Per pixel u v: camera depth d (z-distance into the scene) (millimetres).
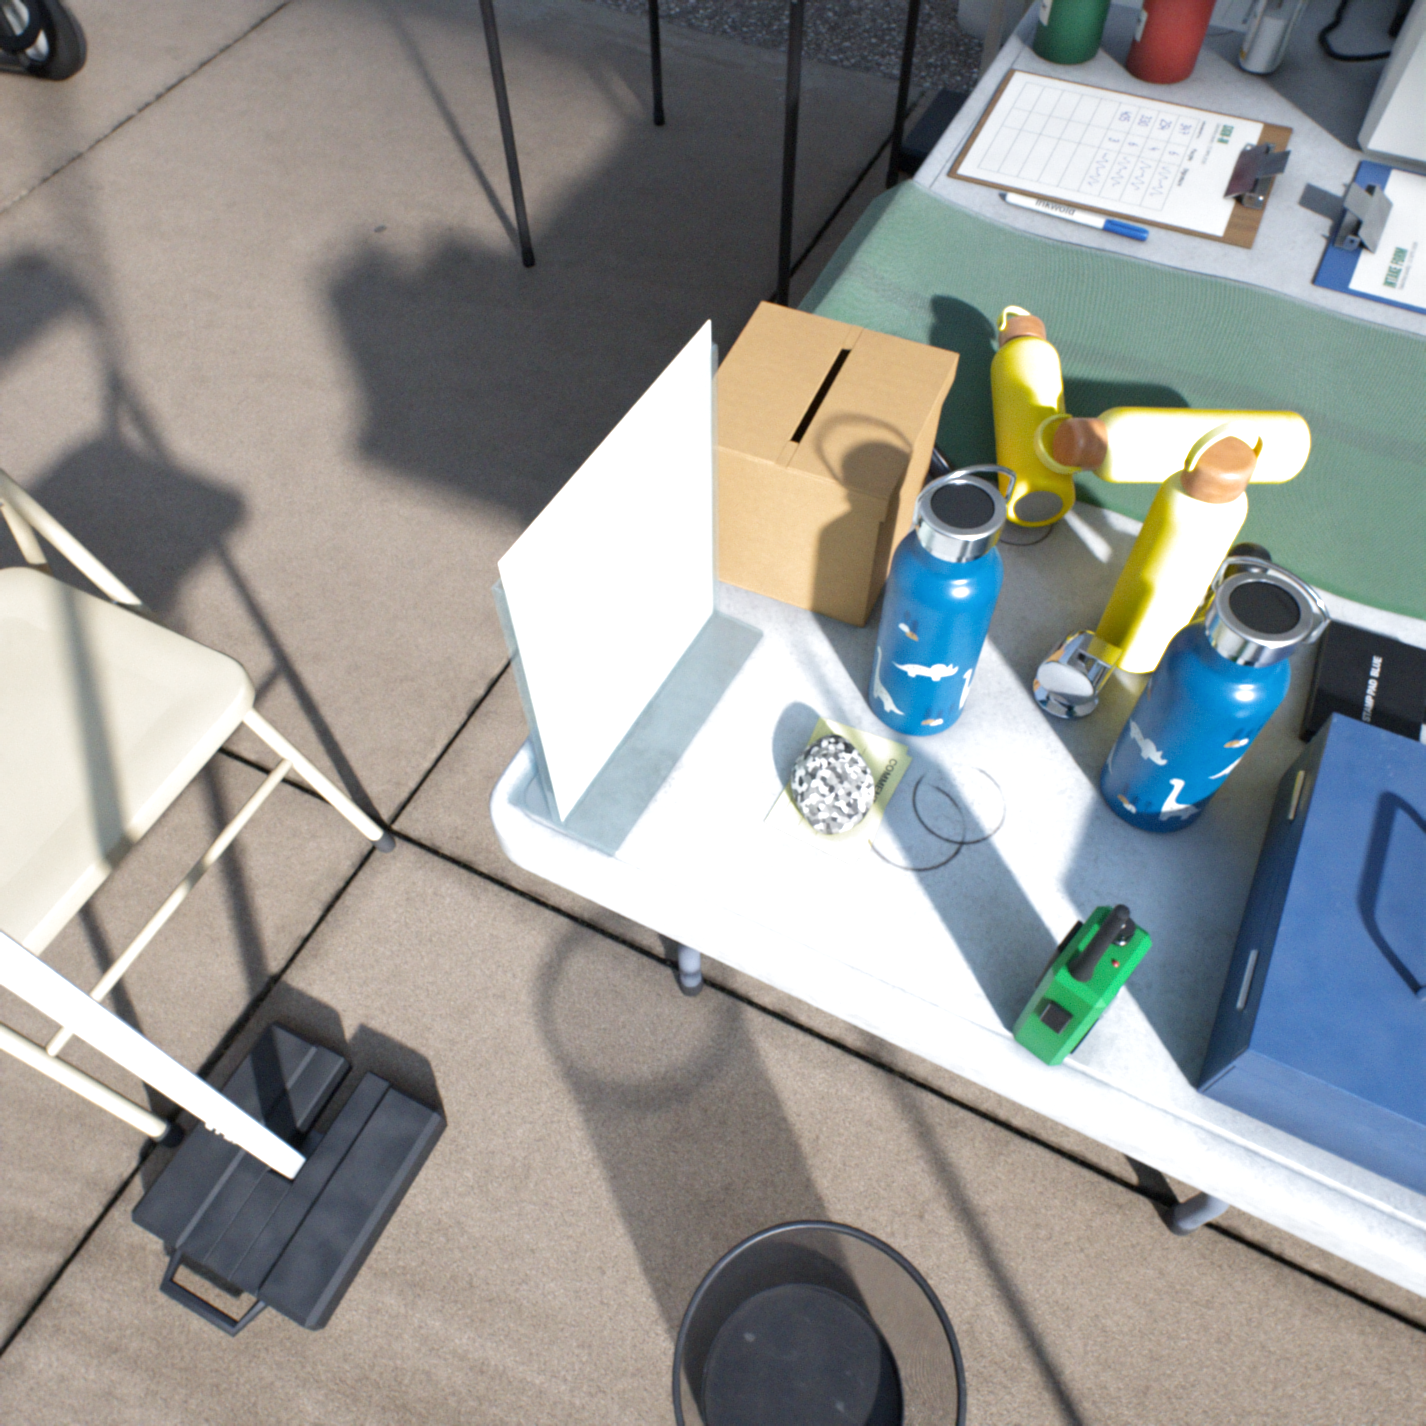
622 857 813
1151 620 835
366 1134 1377
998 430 965
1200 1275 1336
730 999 1518
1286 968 671
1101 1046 736
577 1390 1280
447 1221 1375
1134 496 990
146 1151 1432
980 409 1051
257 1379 1290
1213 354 1087
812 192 2484
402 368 2194
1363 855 709
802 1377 1281
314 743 1741
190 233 2426
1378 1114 635
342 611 1878
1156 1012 747
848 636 915
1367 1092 633
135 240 2414
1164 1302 1321
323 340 2240
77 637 1303
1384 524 970
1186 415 903
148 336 2250
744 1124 1431
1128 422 888
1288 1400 1270
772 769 849
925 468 942
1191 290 1137
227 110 2675
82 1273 1351
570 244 2396
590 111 2662
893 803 832
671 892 796
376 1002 1521
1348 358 1081
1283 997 662
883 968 765
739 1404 1268
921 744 859
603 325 2256
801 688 888
